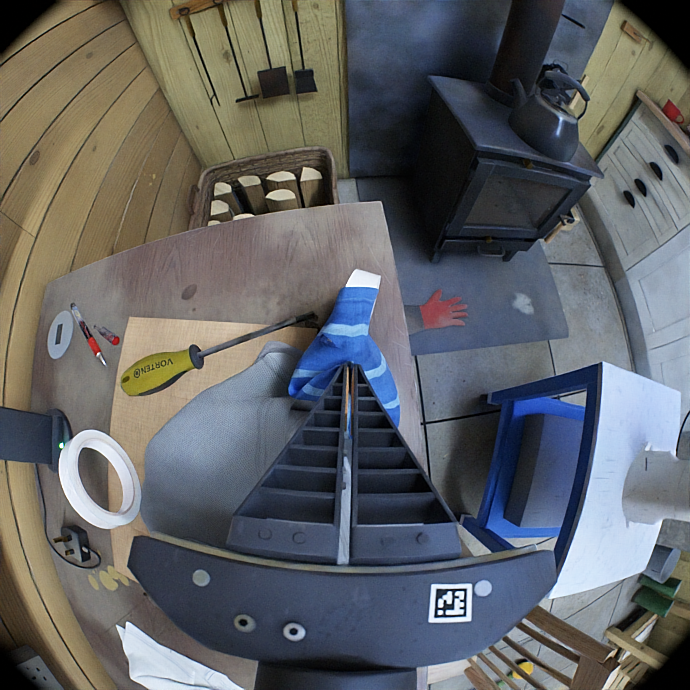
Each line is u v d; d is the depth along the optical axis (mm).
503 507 701
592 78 443
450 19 411
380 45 548
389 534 87
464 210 723
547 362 1007
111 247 532
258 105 778
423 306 1056
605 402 384
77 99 273
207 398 249
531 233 816
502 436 762
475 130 498
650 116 379
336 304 193
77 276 333
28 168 227
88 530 247
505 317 1043
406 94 748
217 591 64
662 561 497
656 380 780
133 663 170
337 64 644
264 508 110
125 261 329
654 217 641
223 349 270
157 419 275
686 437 538
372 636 54
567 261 1107
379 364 212
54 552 233
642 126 462
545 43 280
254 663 206
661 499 236
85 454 272
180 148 813
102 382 292
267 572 72
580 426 644
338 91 760
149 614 220
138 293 316
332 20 466
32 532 214
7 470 210
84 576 227
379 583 69
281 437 236
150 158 640
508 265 1093
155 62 468
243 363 285
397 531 88
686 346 584
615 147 700
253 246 321
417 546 82
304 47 564
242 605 61
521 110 441
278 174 952
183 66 528
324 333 189
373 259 310
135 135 538
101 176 449
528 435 714
